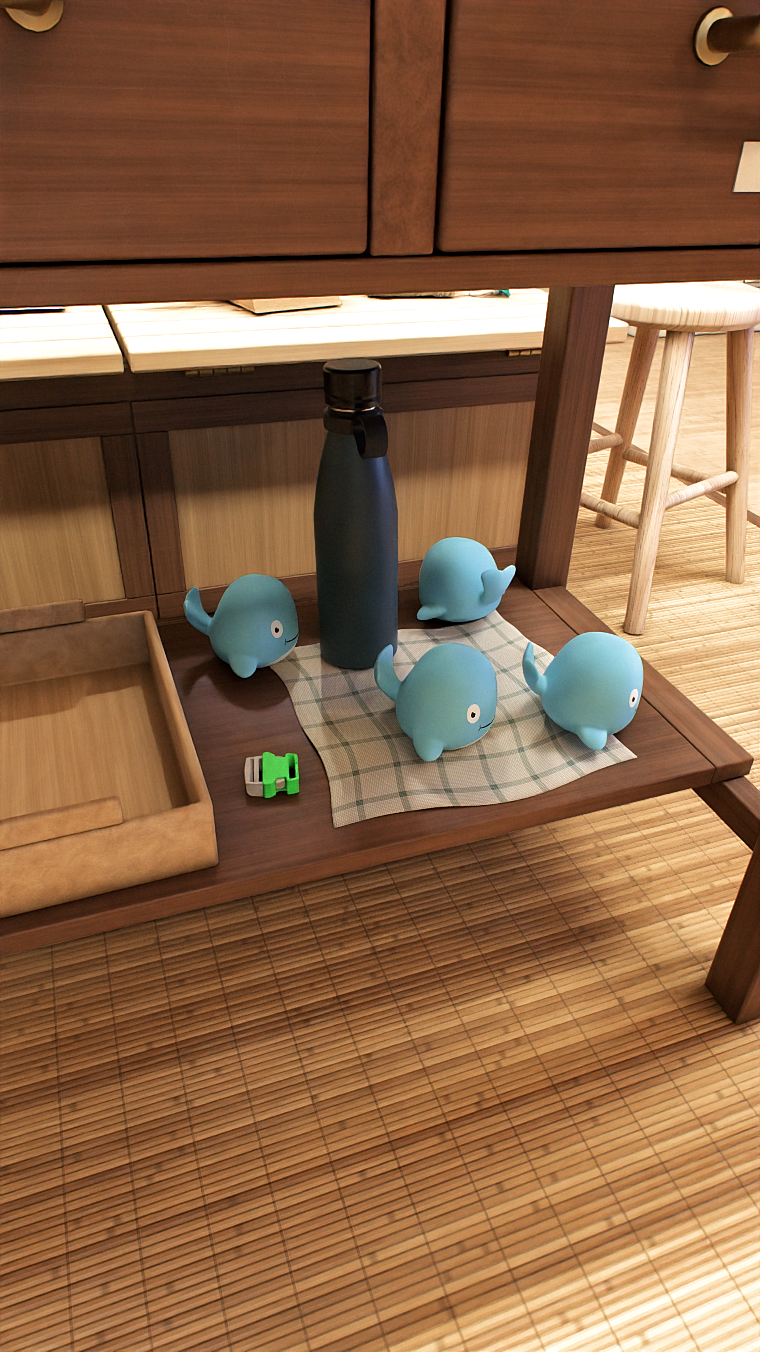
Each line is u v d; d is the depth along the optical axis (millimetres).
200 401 880
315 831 612
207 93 254
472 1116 648
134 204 263
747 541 1525
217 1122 639
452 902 820
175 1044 690
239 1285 552
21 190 252
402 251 299
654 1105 659
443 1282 557
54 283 269
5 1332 528
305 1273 559
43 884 537
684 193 320
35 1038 693
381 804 635
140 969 749
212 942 774
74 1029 699
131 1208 589
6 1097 651
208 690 753
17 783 637
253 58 254
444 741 665
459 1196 601
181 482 921
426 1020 715
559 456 847
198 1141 627
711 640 1237
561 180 302
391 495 710
